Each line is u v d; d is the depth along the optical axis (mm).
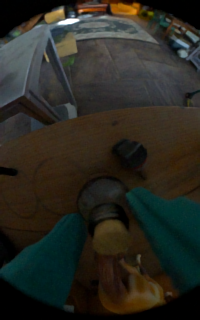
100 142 129
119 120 131
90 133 128
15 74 109
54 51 242
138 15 934
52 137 124
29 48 106
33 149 122
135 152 98
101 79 965
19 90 114
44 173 125
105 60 956
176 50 1014
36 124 689
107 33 916
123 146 115
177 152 140
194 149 143
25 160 121
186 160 142
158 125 135
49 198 126
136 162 102
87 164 129
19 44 98
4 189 118
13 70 108
